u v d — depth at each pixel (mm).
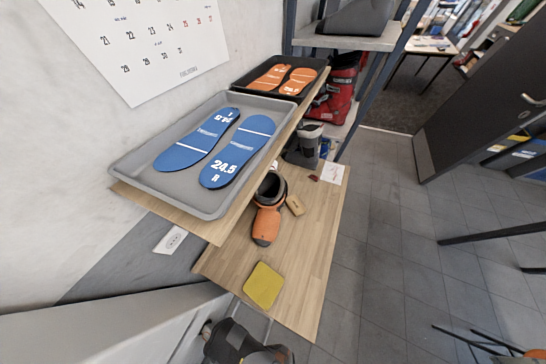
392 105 2892
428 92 3161
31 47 155
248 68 490
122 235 310
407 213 1567
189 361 567
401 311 1111
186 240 515
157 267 434
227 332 535
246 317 861
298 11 666
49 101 176
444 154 1572
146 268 398
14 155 168
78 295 275
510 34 2722
